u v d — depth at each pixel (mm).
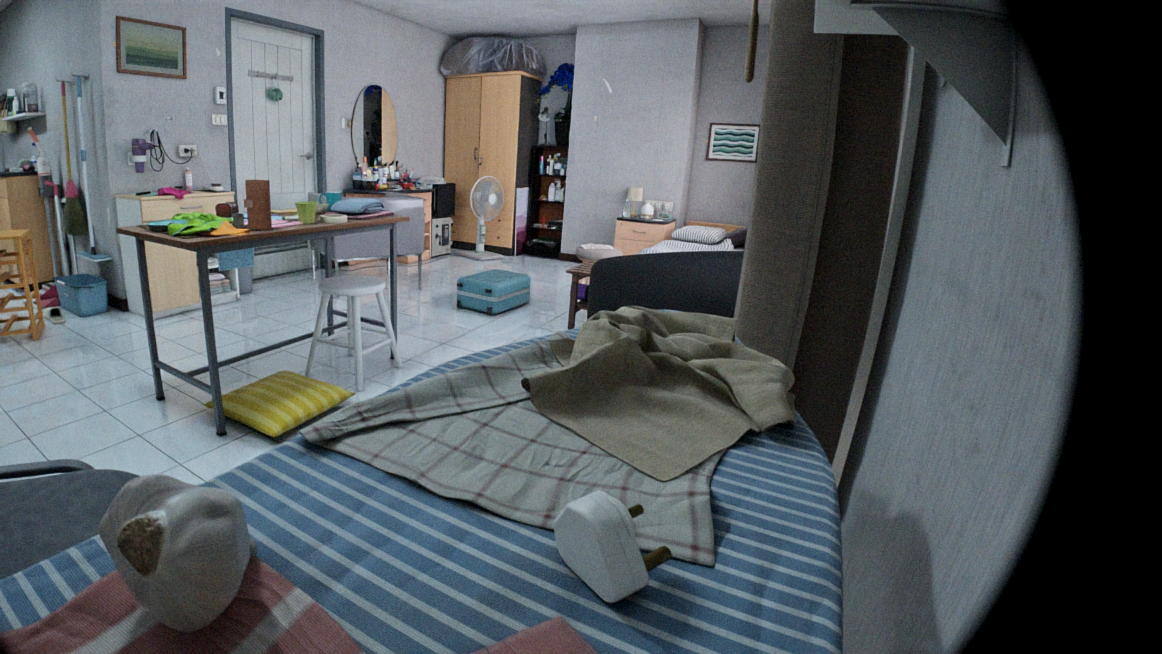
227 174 3694
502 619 215
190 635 193
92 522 722
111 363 2412
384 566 243
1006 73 303
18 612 186
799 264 665
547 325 3295
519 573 242
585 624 213
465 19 4909
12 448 1631
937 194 512
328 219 2149
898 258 671
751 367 410
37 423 1813
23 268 2520
